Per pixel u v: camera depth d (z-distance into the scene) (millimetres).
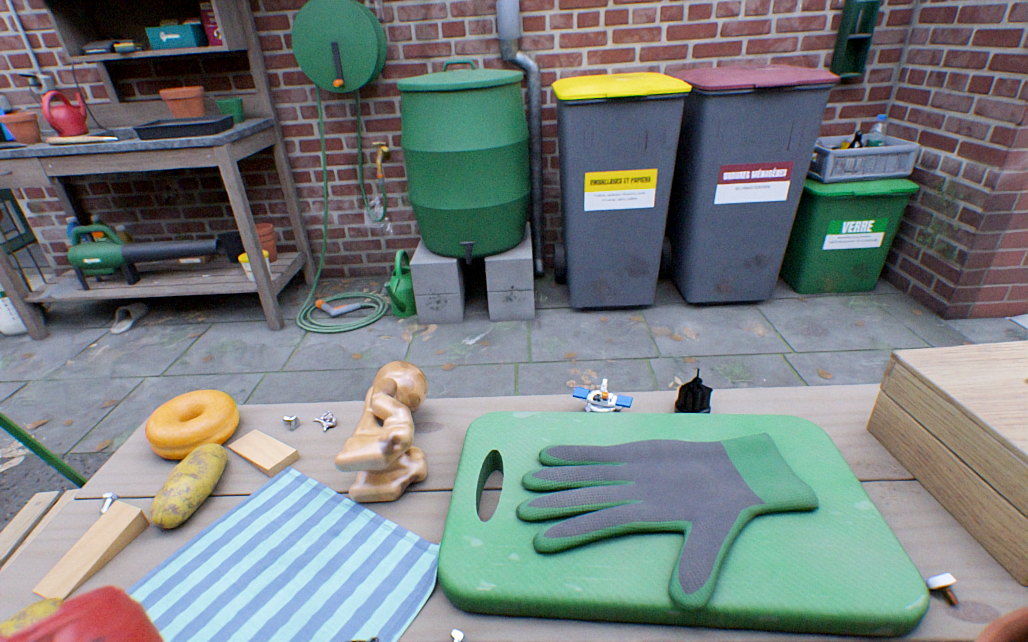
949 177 2090
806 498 432
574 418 558
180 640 401
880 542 407
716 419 543
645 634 386
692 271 2268
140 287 2447
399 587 430
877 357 1954
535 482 470
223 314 2622
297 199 2674
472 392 1926
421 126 2006
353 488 502
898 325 2137
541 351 2138
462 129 1965
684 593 372
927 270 2223
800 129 1947
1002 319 2127
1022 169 1853
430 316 2371
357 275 2901
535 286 2674
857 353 1984
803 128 1945
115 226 2803
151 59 2407
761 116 1927
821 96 1887
